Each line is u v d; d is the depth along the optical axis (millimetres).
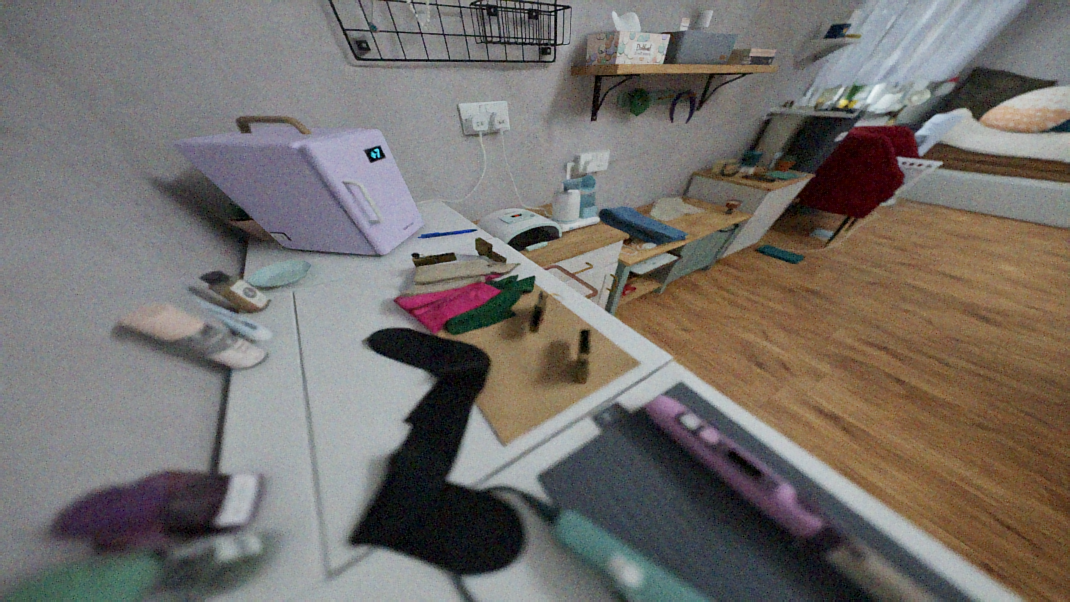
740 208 1417
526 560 213
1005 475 818
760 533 221
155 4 421
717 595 195
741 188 1365
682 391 321
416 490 239
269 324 423
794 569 204
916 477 816
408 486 238
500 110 774
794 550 212
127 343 283
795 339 1246
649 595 170
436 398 316
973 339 1233
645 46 727
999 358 1150
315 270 542
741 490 224
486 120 754
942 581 199
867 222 2209
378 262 563
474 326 405
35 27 389
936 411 974
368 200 468
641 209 1424
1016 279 1582
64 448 199
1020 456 857
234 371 355
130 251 357
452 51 638
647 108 983
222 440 310
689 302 1459
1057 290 1499
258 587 203
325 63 551
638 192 1388
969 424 937
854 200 1647
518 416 299
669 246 1112
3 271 230
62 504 183
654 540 218
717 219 1313
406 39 586
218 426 316
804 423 947
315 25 512
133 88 462
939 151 2332
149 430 253
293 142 396
